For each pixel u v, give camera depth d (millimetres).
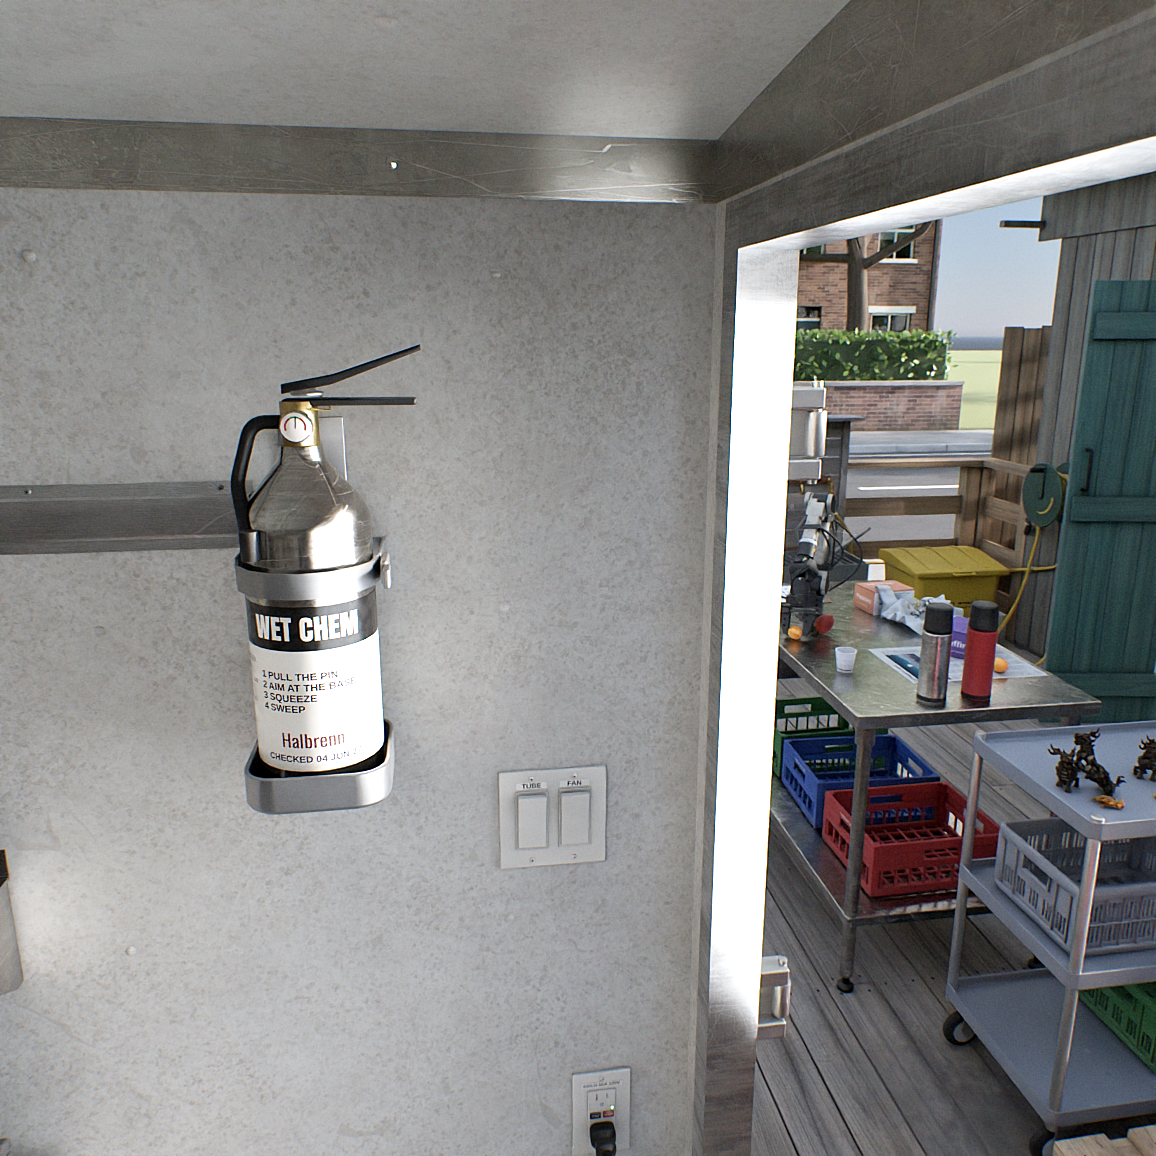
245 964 1002
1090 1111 2069
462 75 709
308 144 821
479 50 663
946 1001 2647
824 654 2906
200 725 933
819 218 647
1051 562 5285
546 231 871
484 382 895
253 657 825
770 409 860
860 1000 2650
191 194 818
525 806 993
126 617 896
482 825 1006
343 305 859
